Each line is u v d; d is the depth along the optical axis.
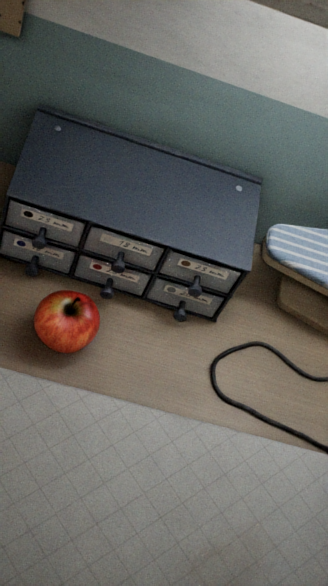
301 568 0.873
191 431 0.922
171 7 0.836
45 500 0.833
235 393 0.979
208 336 1.011
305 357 1.036
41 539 0.811
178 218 0.939
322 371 1.032
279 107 0.920
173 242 0.918
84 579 0.803
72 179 0.924
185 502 0.875
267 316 1.053
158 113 0.957
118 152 0.966
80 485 0.852
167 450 0.901
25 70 0.936
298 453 0.946
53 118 0.965
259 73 0.886
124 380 0.945
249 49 0.863
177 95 0.930
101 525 0.836
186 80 0.910
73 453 0.868
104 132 0.976
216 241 0.937
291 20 0.826
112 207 0.920
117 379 0.943
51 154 0.935
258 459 0.927
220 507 0.883
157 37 0.869
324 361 1.042
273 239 0.985
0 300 0.954
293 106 0.916
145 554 0.833
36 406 0.884
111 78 0.925
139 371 0.957
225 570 0.848
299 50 0.854
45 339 0.909
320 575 0.875
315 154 0.969
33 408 0.882
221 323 1.027
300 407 0.995
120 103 0.953
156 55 0.889
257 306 1.057
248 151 0.983
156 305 1.013
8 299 0.958
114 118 0.974
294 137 0.953
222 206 0.968
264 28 0.839
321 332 1.065
